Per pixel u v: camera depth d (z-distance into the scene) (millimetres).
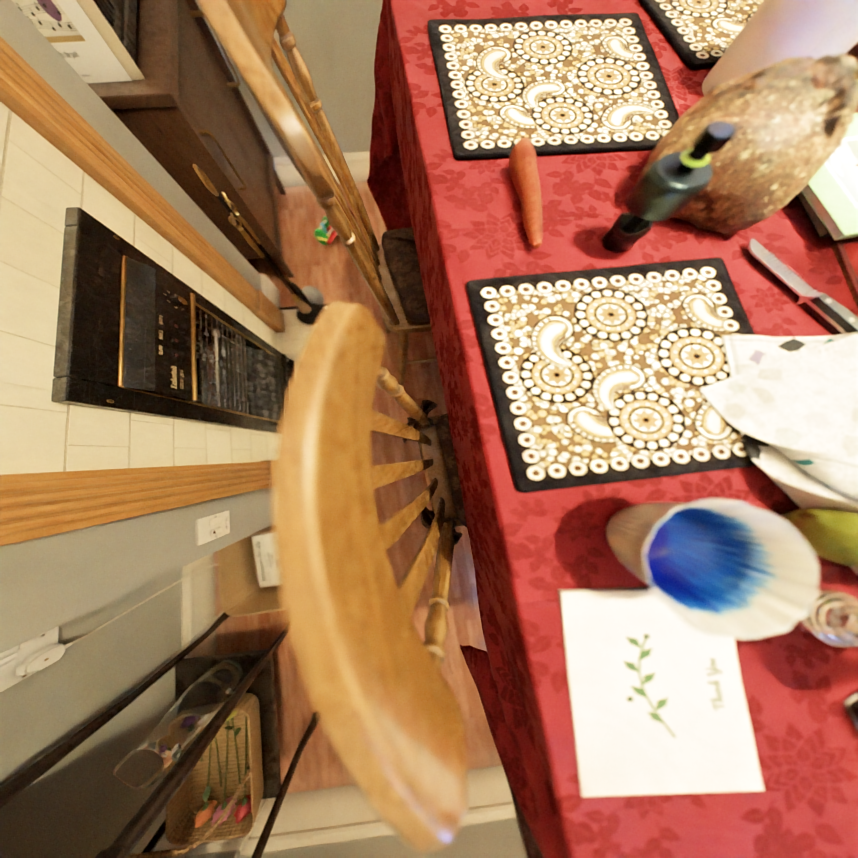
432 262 328
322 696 102
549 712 185
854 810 177
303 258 1092
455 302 240
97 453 381
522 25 295
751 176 205
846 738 184
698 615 146
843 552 168
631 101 278
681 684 187
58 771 488
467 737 808
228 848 671
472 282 238
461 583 883
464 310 238
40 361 338
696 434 216
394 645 145
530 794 221
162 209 536
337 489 136
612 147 267
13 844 429
